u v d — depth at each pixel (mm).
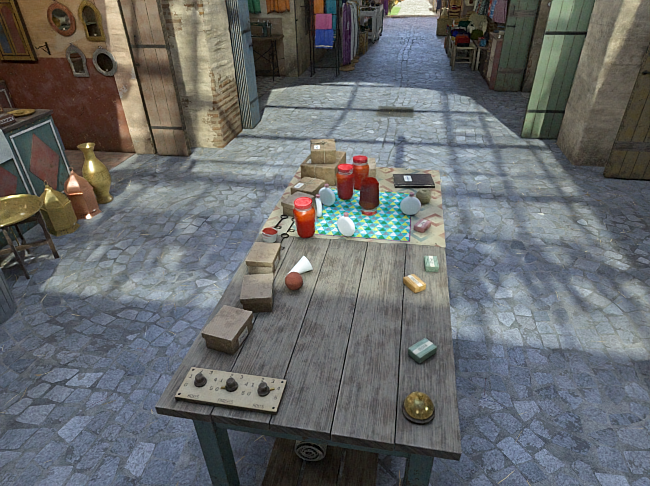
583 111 4378
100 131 5008
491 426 1991
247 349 1376
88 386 2225
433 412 1154
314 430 1132
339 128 5736
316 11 8141
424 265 1733
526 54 6891
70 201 3514
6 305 2644
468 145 5113
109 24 4328
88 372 2306
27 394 2188
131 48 4453
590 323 2548
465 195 3997
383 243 1890
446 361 1320
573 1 4446
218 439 1377
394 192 2311
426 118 6041
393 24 16044
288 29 8092
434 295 1586
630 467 1819
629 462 1837
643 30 3809
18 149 3433
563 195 3960
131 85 4632
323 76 8512
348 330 1440
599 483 1766
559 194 3979
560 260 3098
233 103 5357
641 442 1912
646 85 3759
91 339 2511
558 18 4546
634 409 2053
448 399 1204
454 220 3614
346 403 1199
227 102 5186
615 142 4080
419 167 4574
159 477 1817
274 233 1920
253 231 3509
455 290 2829
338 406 1191
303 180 2323
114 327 2593
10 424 2048
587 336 2460
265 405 1179
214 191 4163
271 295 1493
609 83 4082
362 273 1708
